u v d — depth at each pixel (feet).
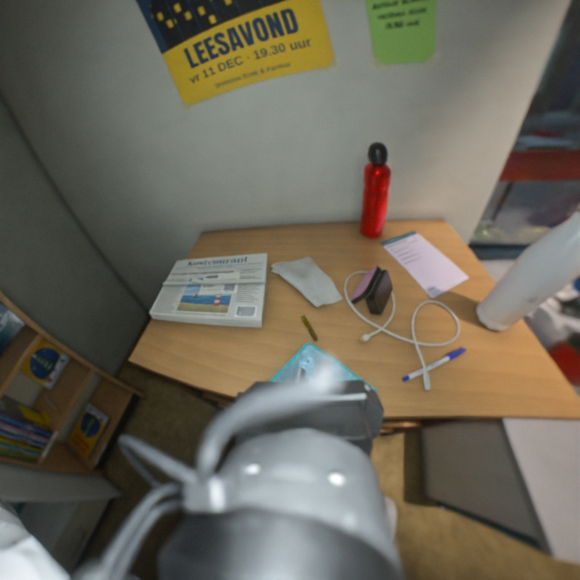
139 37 1.136
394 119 0.906
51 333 3.035
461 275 0.742
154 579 0.932
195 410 3.085
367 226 1.378
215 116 1.552
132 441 0.219
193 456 2.445
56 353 2.871
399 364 0.705
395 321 0.876
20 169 2.489
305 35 0.793
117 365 4.303
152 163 2.153
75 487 1.654
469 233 0.990
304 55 0.910
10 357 1.906
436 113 0.674
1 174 2.216
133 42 1.181
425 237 1.117
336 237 1.617
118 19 1.011
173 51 1.192
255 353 1.181
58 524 1.130
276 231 2.035
